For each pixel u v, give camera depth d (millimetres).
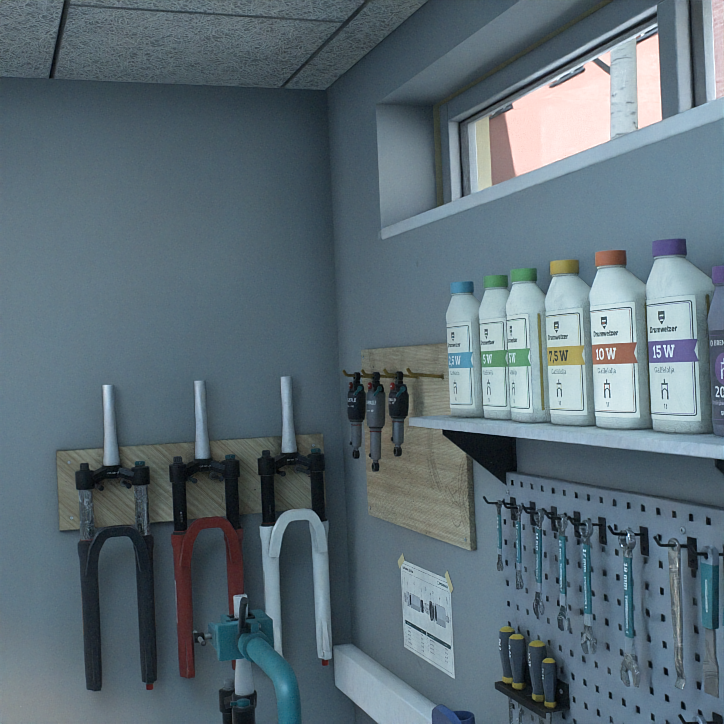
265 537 2808
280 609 2826
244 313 2902
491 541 2116
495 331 1799
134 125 2816
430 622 2430
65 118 2761
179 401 2843
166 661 2822
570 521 1673
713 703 1448
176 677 2829
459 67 2332
